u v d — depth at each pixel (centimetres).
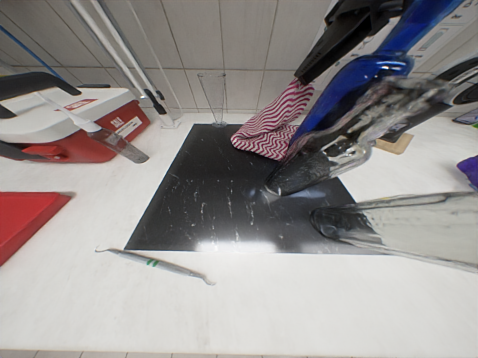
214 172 20.2
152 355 53.4
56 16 19.8
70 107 18.3
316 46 15.7
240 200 16.7
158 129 30.2
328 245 13.1
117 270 11.8
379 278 11.6
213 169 20.7
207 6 18.6
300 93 20.2
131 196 17.3
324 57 15.6
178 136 28.1
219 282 11.3
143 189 18.1
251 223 14.6
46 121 15.3
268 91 30.8
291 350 8.8
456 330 9.5
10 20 20.3
